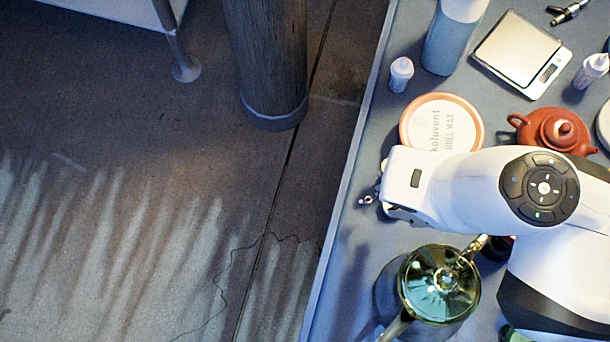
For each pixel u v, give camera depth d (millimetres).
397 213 915
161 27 1717
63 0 1743
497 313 976
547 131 987
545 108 1025
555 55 1087
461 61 1070
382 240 1009
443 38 979
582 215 615
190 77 1949
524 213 590
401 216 905
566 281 632
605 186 646
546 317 628
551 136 983
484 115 1067
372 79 1032
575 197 596
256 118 1837
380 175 1040
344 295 986
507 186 595
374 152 1051
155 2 1585
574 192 596
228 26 1460
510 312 659
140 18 1725
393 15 1064
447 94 1022
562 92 1077
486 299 982
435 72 1078
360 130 1007
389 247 1006
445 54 1016
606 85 1080
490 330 969
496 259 989
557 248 641
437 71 1073
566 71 1088
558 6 1123
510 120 1033
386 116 1069
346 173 987
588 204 617
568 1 1125
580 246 636
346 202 1026
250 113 1841
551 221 592
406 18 1121
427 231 1013
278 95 1677
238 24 1375
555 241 643
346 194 1026
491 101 1074
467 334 967
